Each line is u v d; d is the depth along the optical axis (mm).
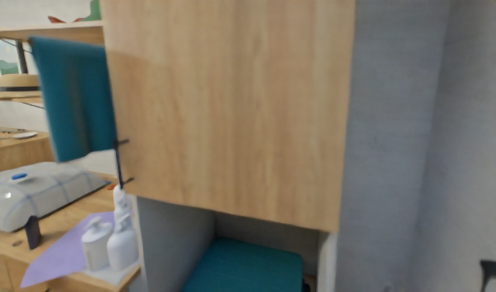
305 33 371
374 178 840
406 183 813
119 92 496
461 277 574
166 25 435
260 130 425
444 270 645
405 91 758
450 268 619
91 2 737
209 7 405
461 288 572
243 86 417
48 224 785
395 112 778
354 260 924
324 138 396
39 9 1110
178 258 775
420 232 793
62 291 630
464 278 563
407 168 802
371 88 783
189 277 780
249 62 405
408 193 818
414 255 829
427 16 702
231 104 431
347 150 846
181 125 470
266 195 448
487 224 499
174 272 755
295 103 398
